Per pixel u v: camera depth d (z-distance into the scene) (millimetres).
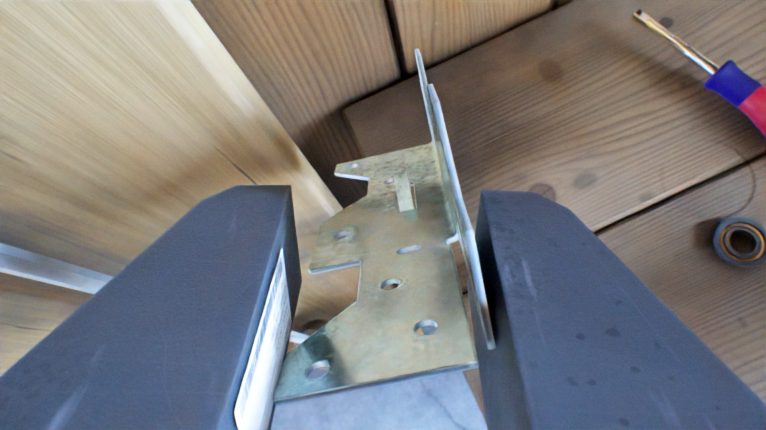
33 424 60
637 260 374
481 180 410
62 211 151
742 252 366
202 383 64
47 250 165
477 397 362
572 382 65
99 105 122
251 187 97
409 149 185
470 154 418
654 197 386
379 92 450
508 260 82
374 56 416
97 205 155
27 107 114
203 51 122
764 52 409
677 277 367
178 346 68
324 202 220
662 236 377
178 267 80
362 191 634
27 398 62
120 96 122
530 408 62
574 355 68
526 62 437
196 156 154
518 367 67
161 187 161
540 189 401
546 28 444
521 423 65
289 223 97
